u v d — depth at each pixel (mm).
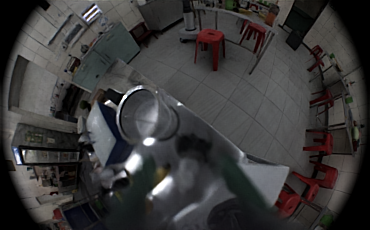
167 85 1192
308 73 699
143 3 800
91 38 723
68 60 569
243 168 286
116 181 229
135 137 228
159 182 208
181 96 1114
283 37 1020
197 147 243
